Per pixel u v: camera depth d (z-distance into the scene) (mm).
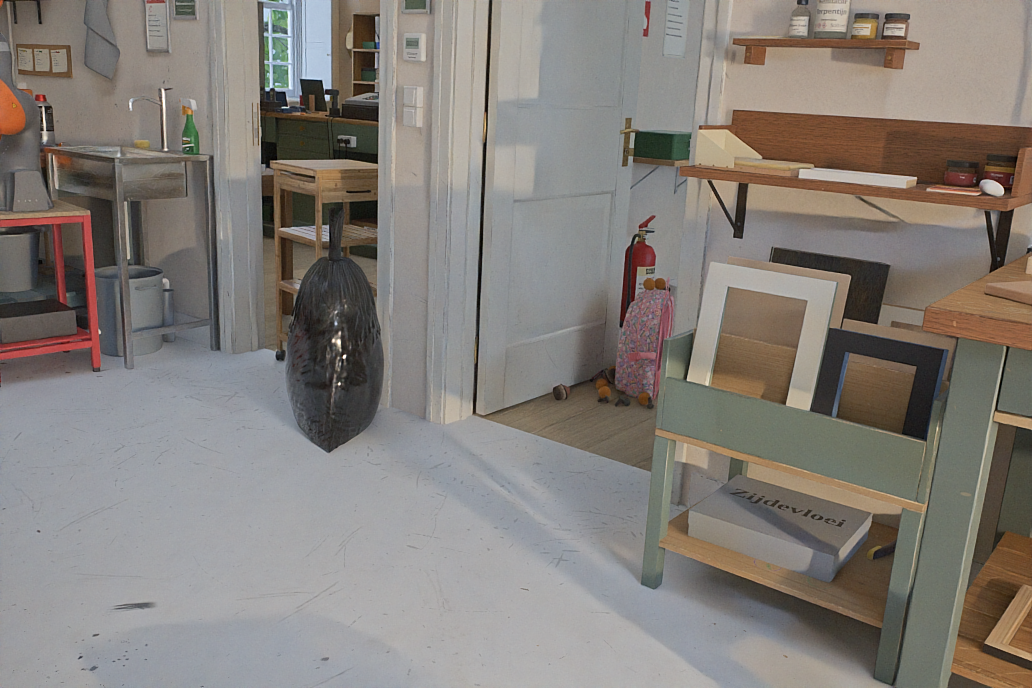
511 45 3209
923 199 2012
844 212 2399
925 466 1888
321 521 2629
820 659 2098
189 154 3944
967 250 2237
